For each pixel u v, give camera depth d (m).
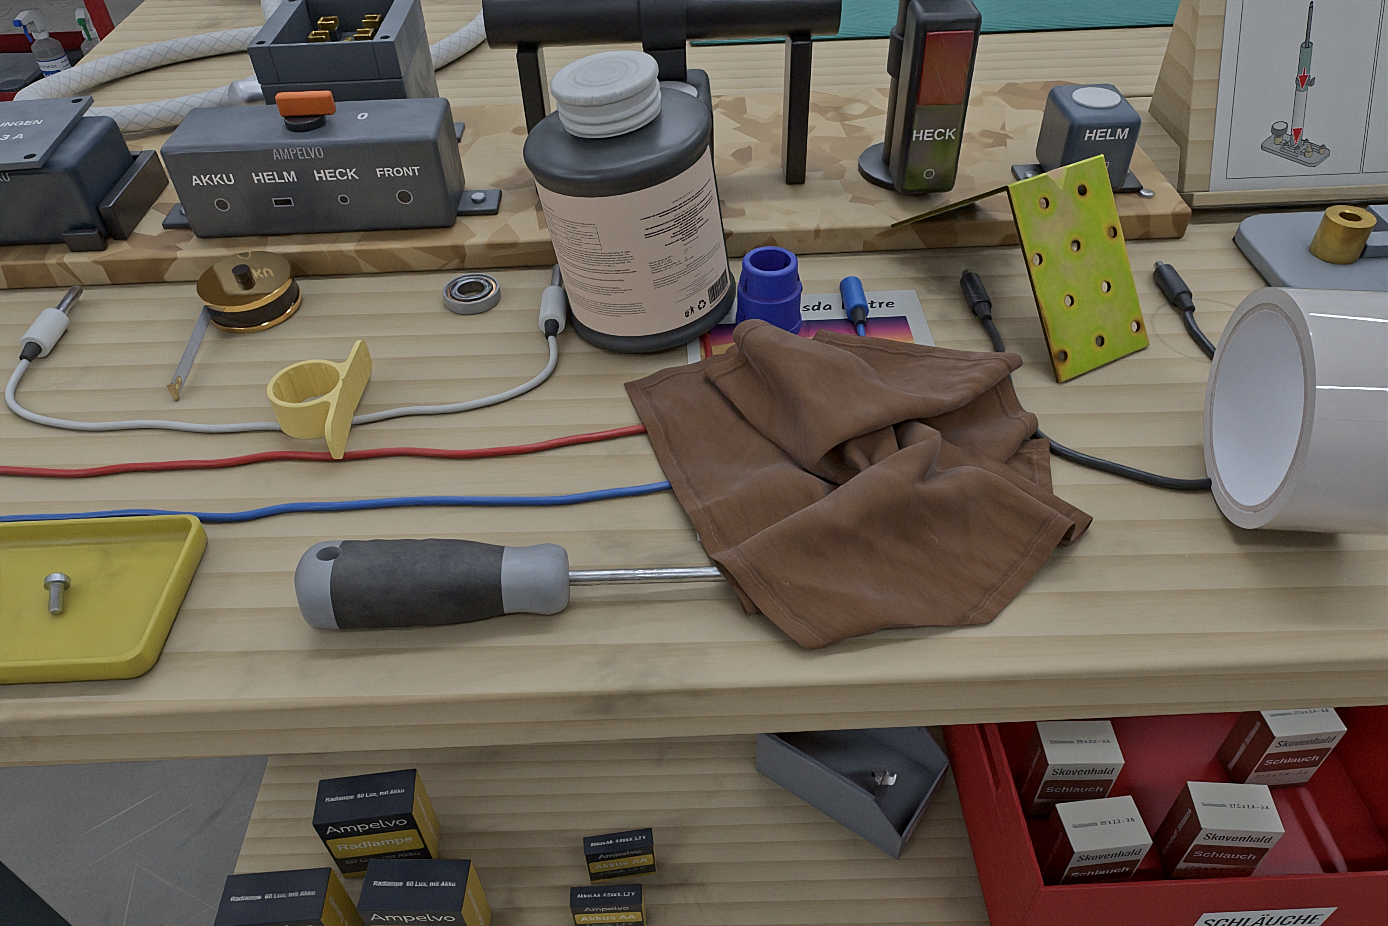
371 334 0.528
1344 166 0.583
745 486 0.419
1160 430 0.453
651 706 0.367
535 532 0.418
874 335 0.512
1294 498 0.356
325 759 1.065
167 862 1.213
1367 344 0.344
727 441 0.453
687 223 0.462
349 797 0.912
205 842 1.231
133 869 1.208
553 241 0.486
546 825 1.002
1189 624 0.373
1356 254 0.523
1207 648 0.365
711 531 0.407
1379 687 0.374
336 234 0.570
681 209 0.456
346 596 0.363
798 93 0.557
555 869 0.969
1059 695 0.371
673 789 1.027
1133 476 0.428
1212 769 1.015
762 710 0.372
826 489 0.416
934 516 0.387
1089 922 0.816
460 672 0.368
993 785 0.892
